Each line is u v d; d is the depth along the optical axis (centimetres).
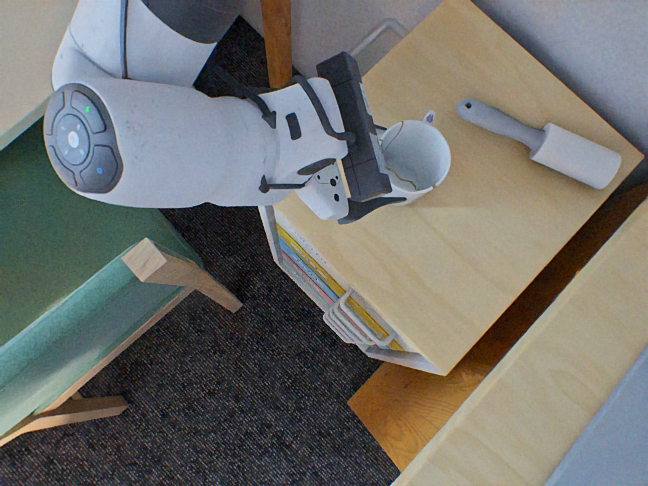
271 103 42.6
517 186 73.6
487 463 59.5
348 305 99.4
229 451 141.5
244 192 41.8
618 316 63.2
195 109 36.5
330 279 91.4
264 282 150.1
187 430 142.0
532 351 62.0
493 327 87.2
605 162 69.3
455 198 72.9
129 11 35.7
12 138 80.0
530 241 72.2
